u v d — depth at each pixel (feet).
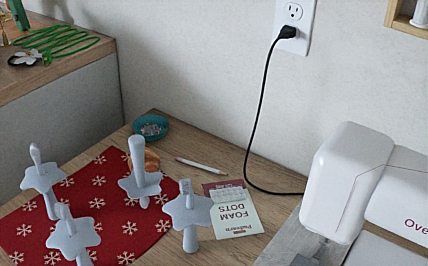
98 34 3.092
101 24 3.073
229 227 2.162
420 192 1.191
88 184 2.395
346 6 1.852
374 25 1.812
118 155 2.644
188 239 1.944
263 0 2.119
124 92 3.326
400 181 1.231
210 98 2.742
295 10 2.011
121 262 1.933
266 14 2.153
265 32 2.216
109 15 2.960
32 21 3.361
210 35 2.468
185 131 2.907
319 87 2.179
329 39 1.999
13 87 2.407
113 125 3.422
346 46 1.959
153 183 2.152
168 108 3.072
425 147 1.943
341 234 1.414
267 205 2.318
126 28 2.914
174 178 2.483
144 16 2.736
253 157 2.687
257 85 2.440
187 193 1.762
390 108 1.971
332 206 1.375
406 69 1.817
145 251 2.002
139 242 2.049
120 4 2.824
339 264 1.667
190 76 2.755
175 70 2.816
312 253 1.719
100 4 2.961
